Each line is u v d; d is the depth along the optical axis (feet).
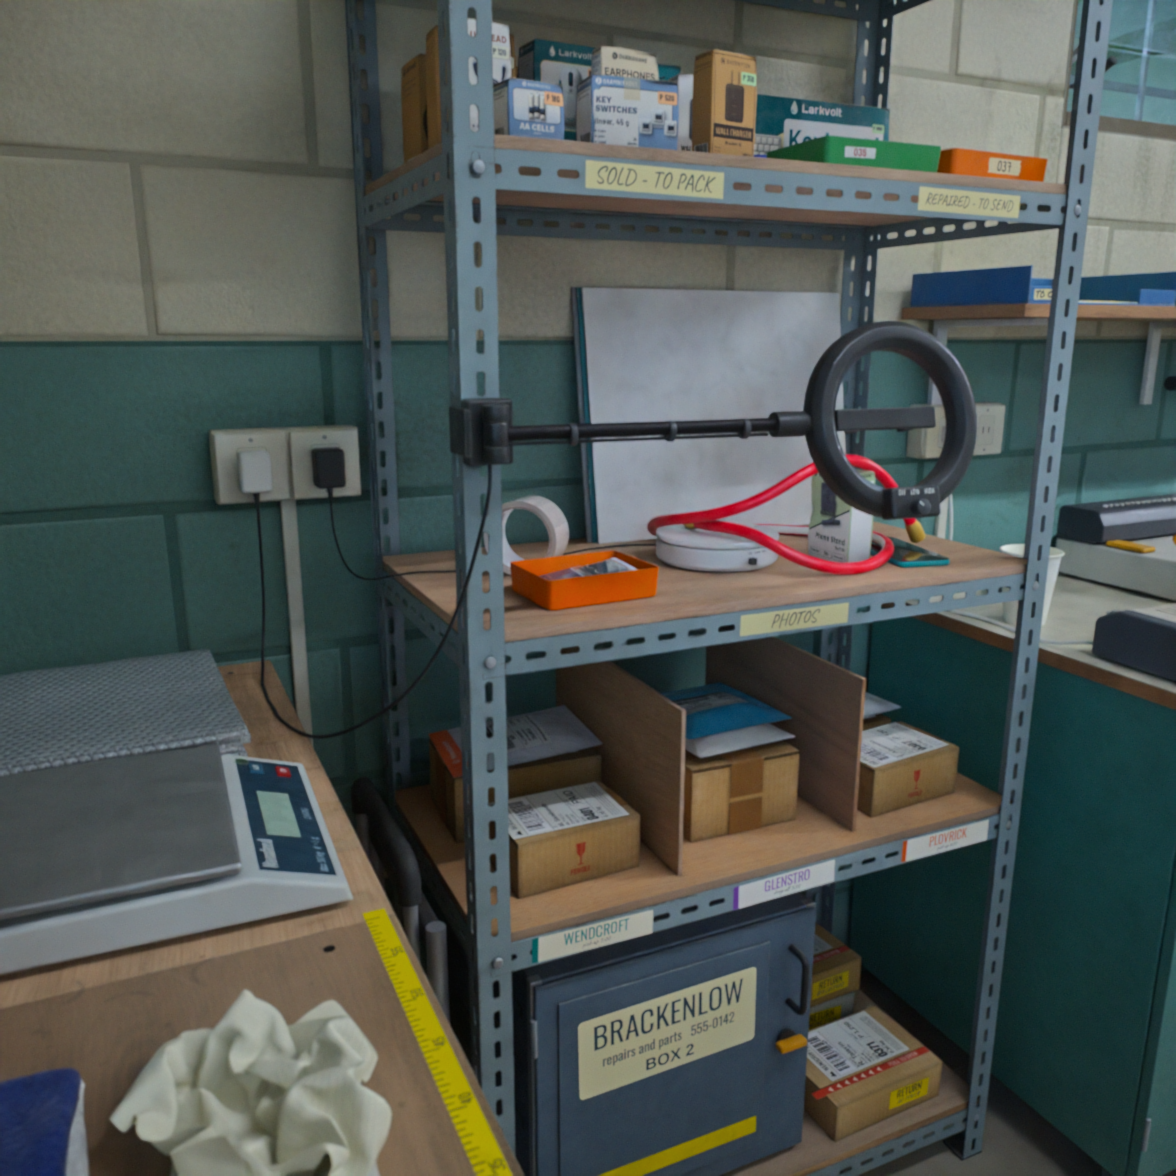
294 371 4.123
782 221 4.758
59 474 3.843
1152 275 5.124
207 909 2.254
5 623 3.880
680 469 4.793
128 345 3.851
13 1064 1.886
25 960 2.120
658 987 3.987
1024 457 5.983
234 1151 1.515
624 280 4.648
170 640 4.153
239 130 3.845
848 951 5.414
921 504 3.294
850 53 4.888
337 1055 1.767
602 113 3.177
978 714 5.033
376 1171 1.643
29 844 2.355
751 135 3.415
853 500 3.336
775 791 4.287
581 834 3.821
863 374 5.192
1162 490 6.569
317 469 4.007
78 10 3.548
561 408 4.660
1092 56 3.757
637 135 3.226
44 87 3.555
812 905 4.292
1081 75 3.757
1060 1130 4.825
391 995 2.083
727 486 4.908
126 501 3.963
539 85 3.046
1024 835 4.842
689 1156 4.265
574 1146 3.985
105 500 3.931
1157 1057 4.316
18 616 3.894
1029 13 5.282
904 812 4.441
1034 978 4.876
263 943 2.261
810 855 4.078
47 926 2.125
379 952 2.226
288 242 4.005
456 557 3.245
